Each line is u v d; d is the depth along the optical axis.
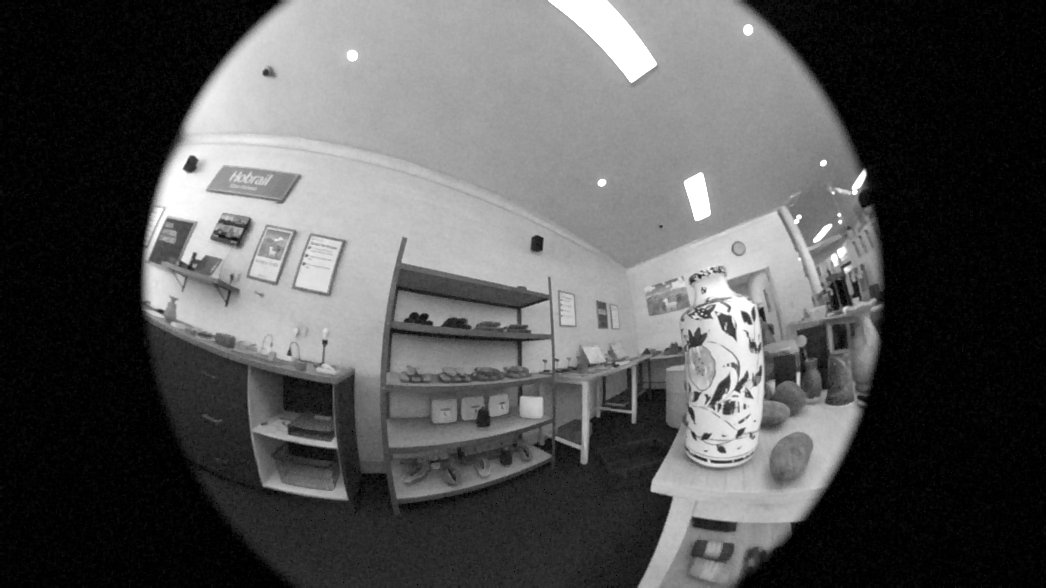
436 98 1.042
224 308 0.417
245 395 0.291
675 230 2.684
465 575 0.230
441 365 1.475
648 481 0.752
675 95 0.762
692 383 0.205
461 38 0.585
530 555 0.366
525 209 2.543
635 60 0.614
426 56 0.671
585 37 0.550
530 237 2.550
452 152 1.625
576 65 0.784
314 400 0.786
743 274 2.004
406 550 0.296
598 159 1.672
